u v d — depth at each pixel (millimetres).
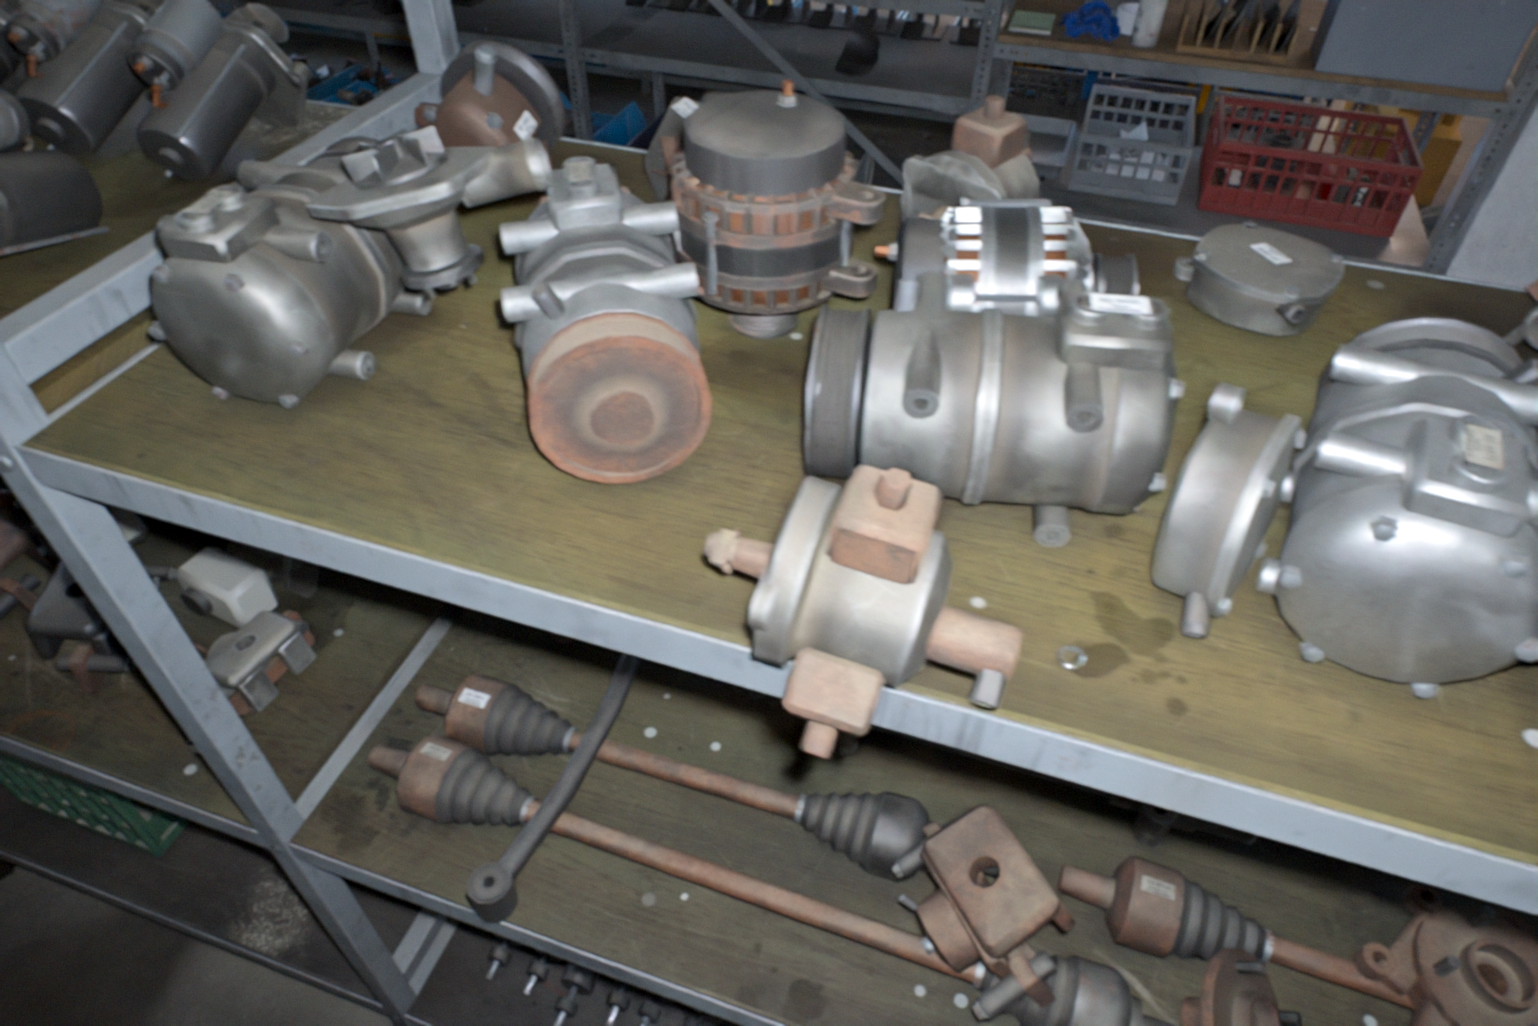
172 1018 1596
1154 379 561
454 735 1128
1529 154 2351
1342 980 945
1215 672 555
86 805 1558
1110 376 566
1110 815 1124
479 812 1059
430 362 769
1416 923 940
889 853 1012
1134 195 2757
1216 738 521
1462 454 469
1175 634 575
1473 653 499
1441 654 508
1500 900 491
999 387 569
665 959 1001
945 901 918
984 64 2536
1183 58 2383
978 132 805
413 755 1071
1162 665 558
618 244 655
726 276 717
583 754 1082
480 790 1056
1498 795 498
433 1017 1452
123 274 741
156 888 1592
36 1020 1592
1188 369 772
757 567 522
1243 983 922
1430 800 496
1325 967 948
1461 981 874
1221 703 539
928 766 1168
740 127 684
